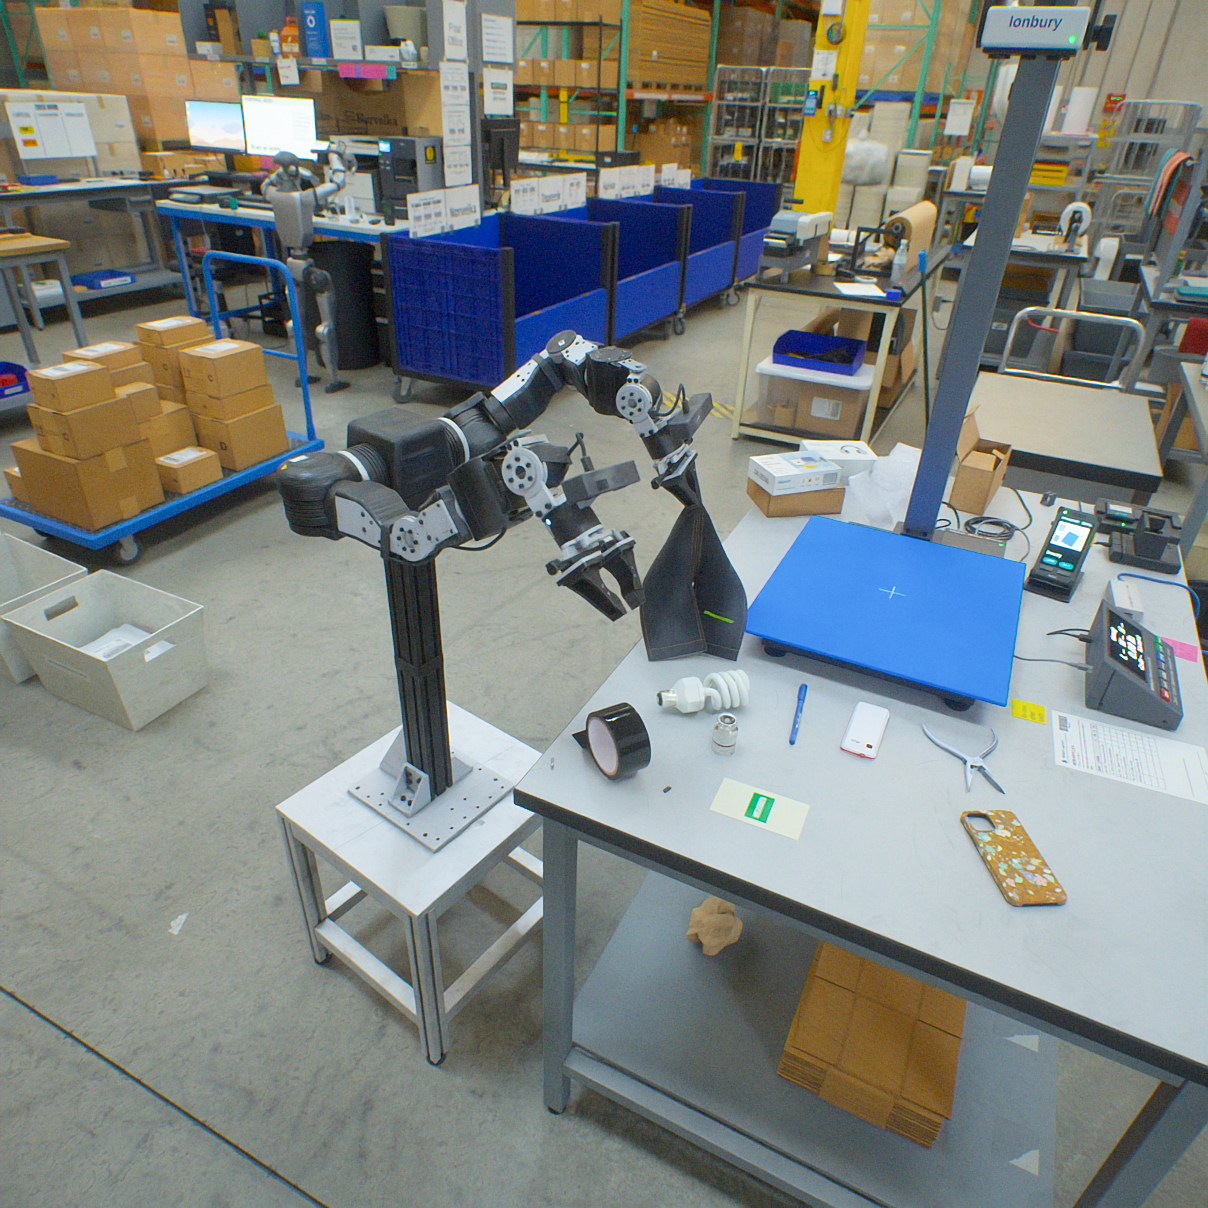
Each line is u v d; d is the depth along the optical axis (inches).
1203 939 38.81
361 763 68.45
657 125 571.14
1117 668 51.59
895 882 40.95
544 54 508.73
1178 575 69.32
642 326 240.79
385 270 184.84
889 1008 59.62
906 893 40.41
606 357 50.84
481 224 210.95
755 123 430.66
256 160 220.25
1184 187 155.21
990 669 52.76
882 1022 58.70
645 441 50.46
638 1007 62.69
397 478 48.85
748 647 57.85
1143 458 104.73
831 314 216.37
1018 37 42.05
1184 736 51.42
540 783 45.80
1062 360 243.26
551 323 192.35
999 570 64.04
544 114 525.36
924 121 449.25
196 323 143.43
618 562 38.57
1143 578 68.47
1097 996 36.11
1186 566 103.16
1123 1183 40.23
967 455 79.25
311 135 210.04
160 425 135.56
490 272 174.35
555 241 213.73
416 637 56.67
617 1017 61.95
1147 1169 39.13
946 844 43.18
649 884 72.43
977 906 39.91
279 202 184.63
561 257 215.00
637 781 46.23
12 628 97.57
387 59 190.91
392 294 187.14
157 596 103.89
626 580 38.69
